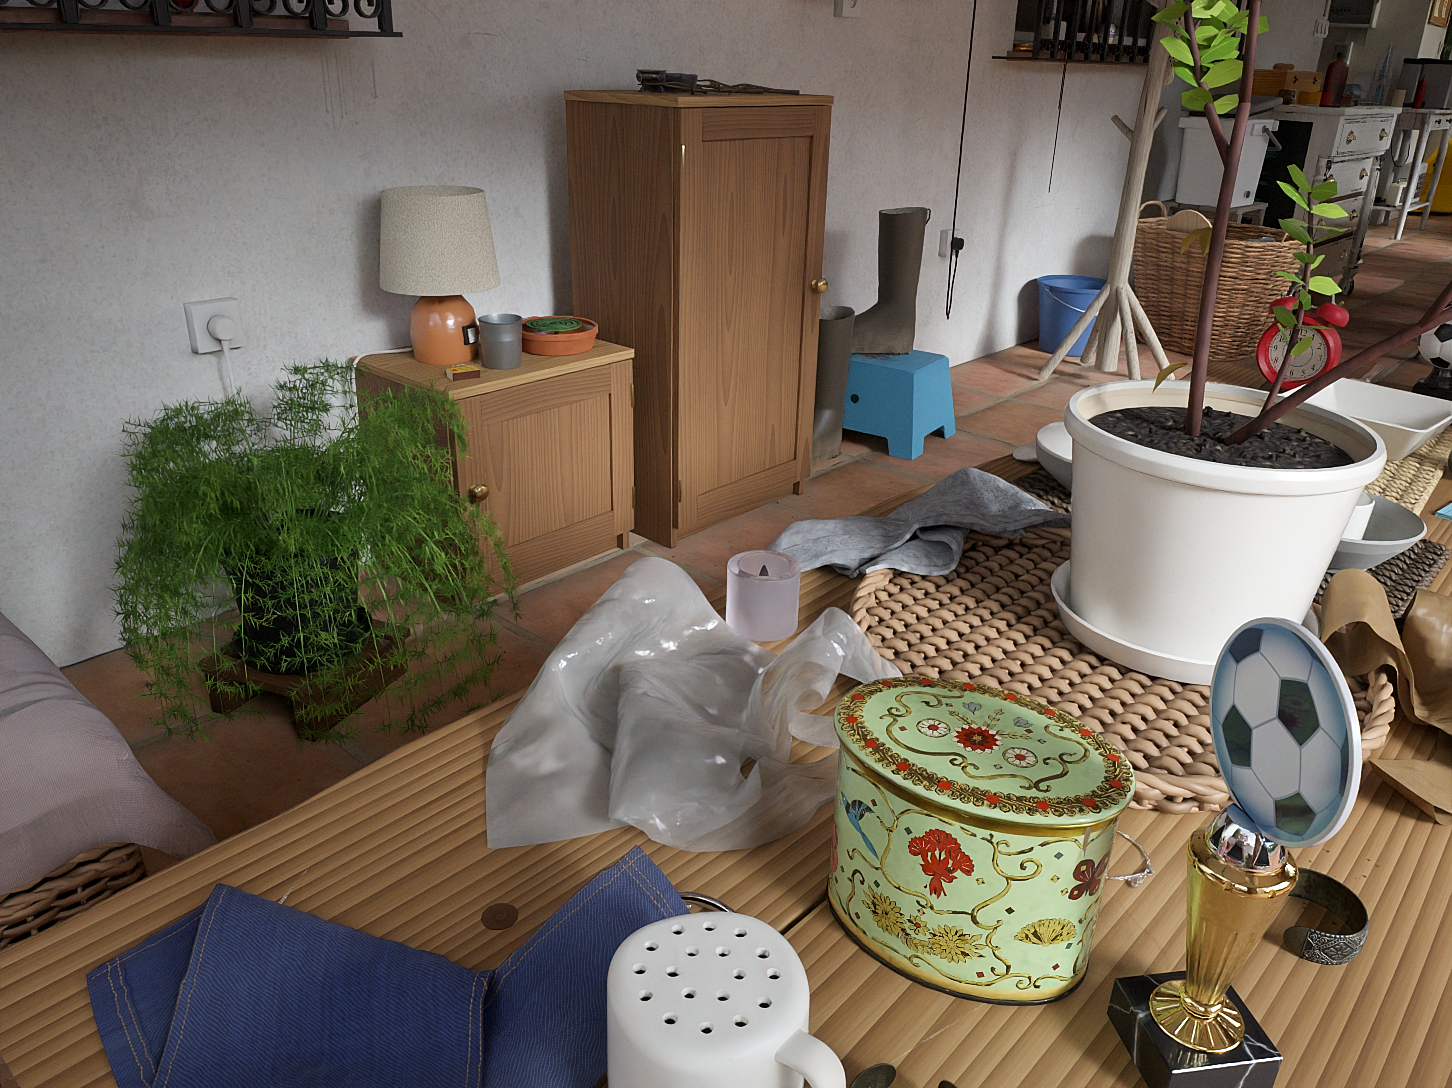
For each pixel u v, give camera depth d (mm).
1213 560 802
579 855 685
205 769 1629
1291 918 647
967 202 3649
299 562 1631
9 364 1682
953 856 553
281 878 657
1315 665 443
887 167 3254
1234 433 854
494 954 607
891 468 2915
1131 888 668
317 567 1534
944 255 3593
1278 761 469
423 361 2062
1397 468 1373
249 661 1710
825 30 2869
